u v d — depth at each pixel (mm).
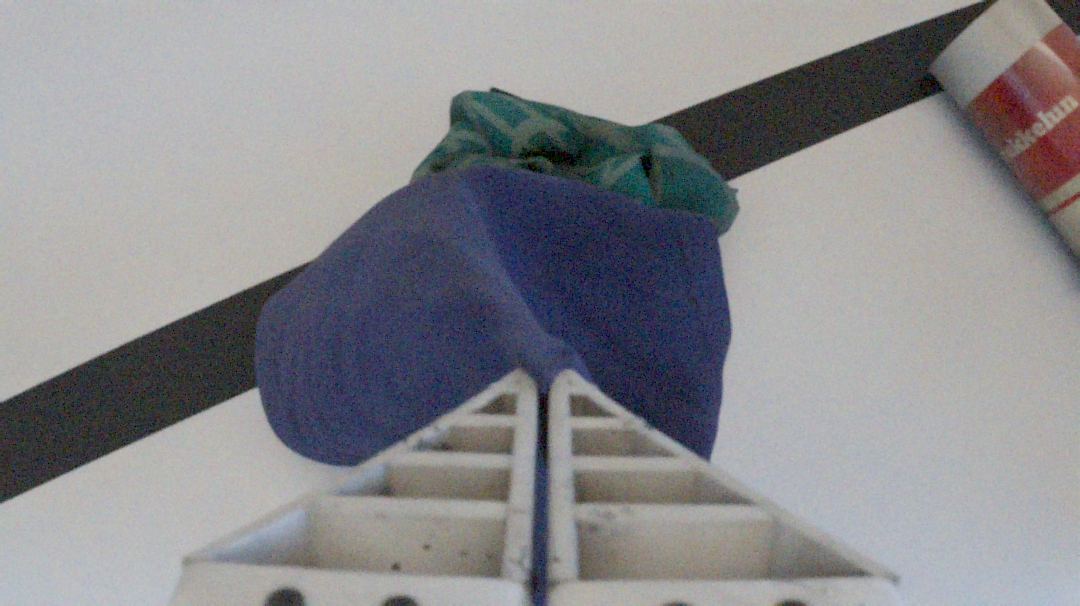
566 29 301
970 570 261
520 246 234
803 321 279
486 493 121
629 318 248
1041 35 262
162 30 286
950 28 322
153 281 261
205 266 264
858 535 261
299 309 225
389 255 192
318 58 288
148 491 243
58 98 275
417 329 173
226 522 243
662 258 240
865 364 277
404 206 206
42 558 233
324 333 207
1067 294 294
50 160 268
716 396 256
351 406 200
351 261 207
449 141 273
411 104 286
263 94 282
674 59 302
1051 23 264
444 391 176
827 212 291
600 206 234
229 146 276
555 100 292
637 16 306
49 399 246
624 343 251
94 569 234
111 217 265
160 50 283
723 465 263
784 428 268
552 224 234
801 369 274
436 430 129
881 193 296
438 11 298
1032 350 286
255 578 91
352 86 286
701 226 237
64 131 271
